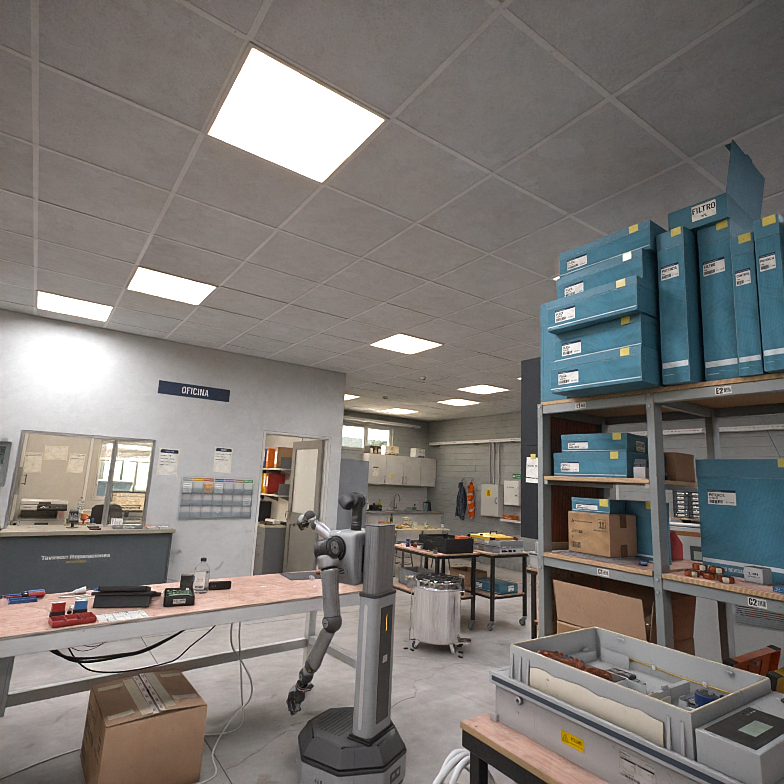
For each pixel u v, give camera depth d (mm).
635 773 1240
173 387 5744
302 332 5207
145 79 1963
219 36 1755
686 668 1593
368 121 2103
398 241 3140
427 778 2666
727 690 1501
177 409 5745
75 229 3216
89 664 3994
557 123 2077
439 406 9694
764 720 1221
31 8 1693
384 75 1876
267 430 6326
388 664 2647
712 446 2209
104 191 2761
